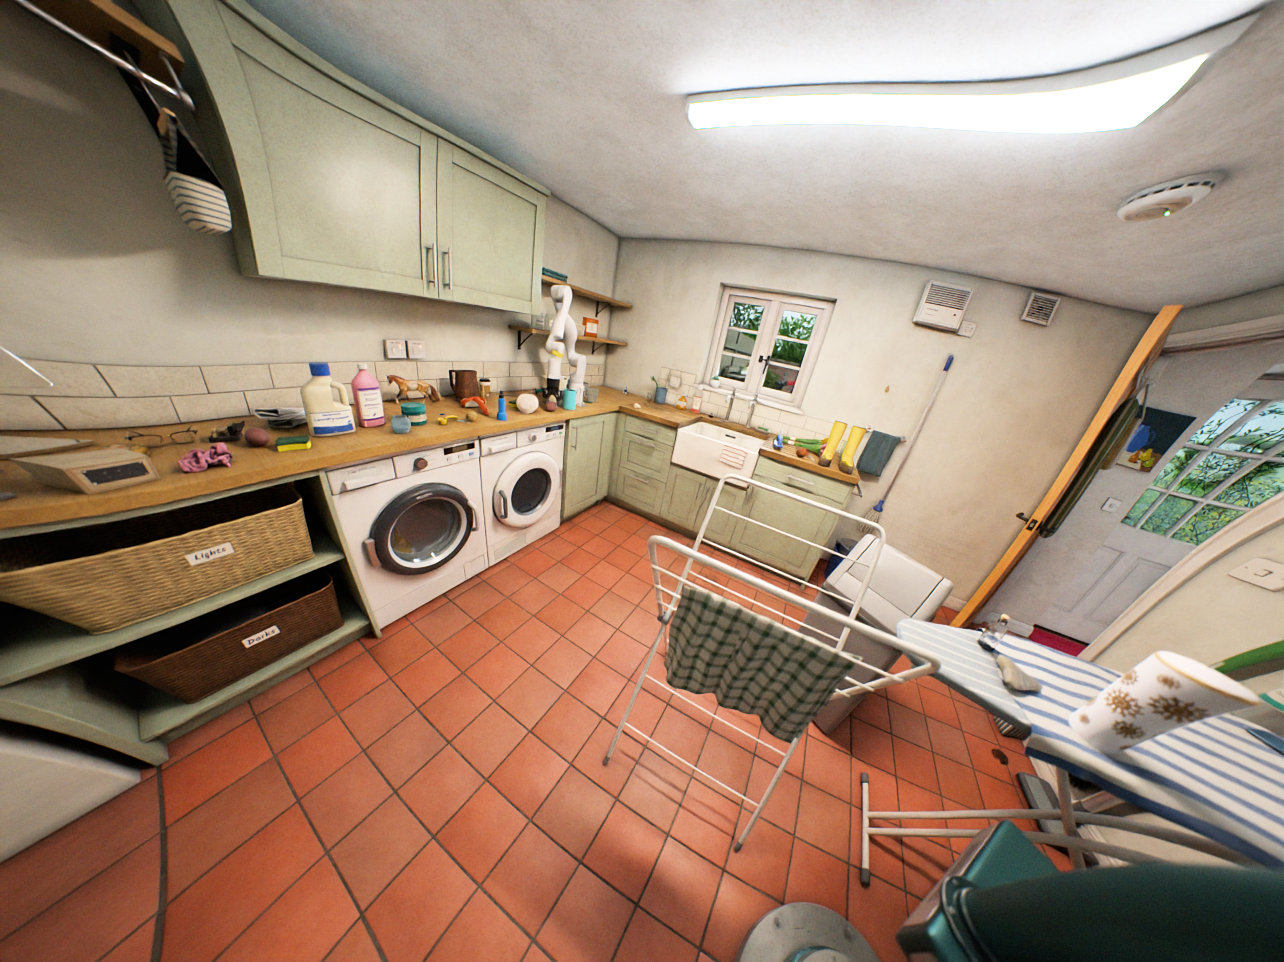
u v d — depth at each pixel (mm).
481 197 1258
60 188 616
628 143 1182
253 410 1025
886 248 1615
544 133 1179
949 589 965
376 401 1133
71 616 552
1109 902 211
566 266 2154
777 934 635
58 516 482
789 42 615
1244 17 447
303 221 813
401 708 1027
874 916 695
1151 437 1369
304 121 723
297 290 1031
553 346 1680
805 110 756
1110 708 428
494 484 1603
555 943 595
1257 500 1378
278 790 710
